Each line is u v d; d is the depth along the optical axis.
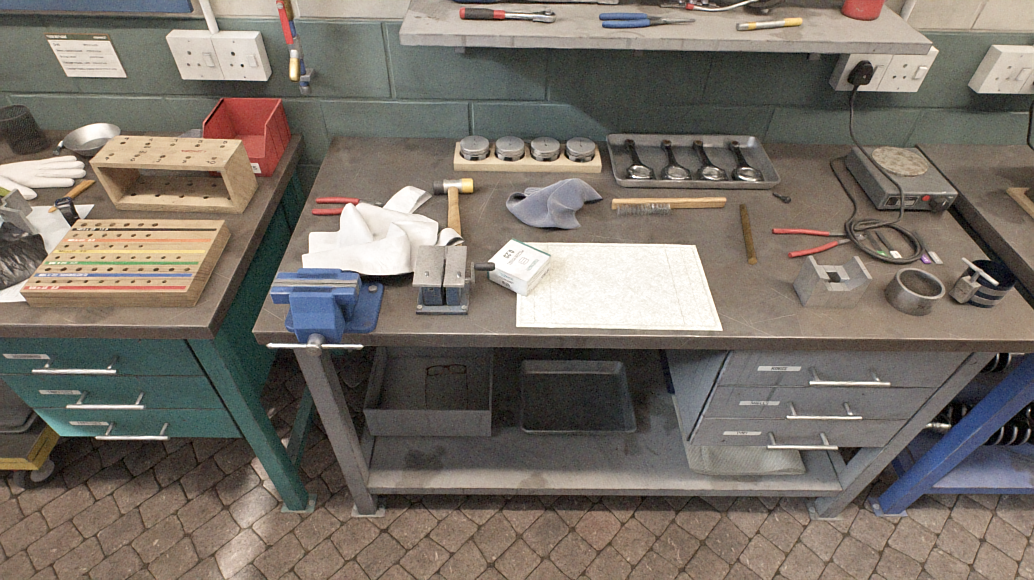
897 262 1.228
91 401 1.323
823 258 1.246
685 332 1.089
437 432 1.706
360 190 1.388
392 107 1.516
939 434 1.769
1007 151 1.571
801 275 1.150
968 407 1.743
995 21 1.363
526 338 1.086
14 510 1.731
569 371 1.903
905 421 1.368
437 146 1.534
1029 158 1.548
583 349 1.978
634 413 1.801
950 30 1.380
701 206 1.355
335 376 1.301
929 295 1.150
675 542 1.701
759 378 1.244
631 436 1.744
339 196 1.370
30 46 1.401
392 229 1.184
